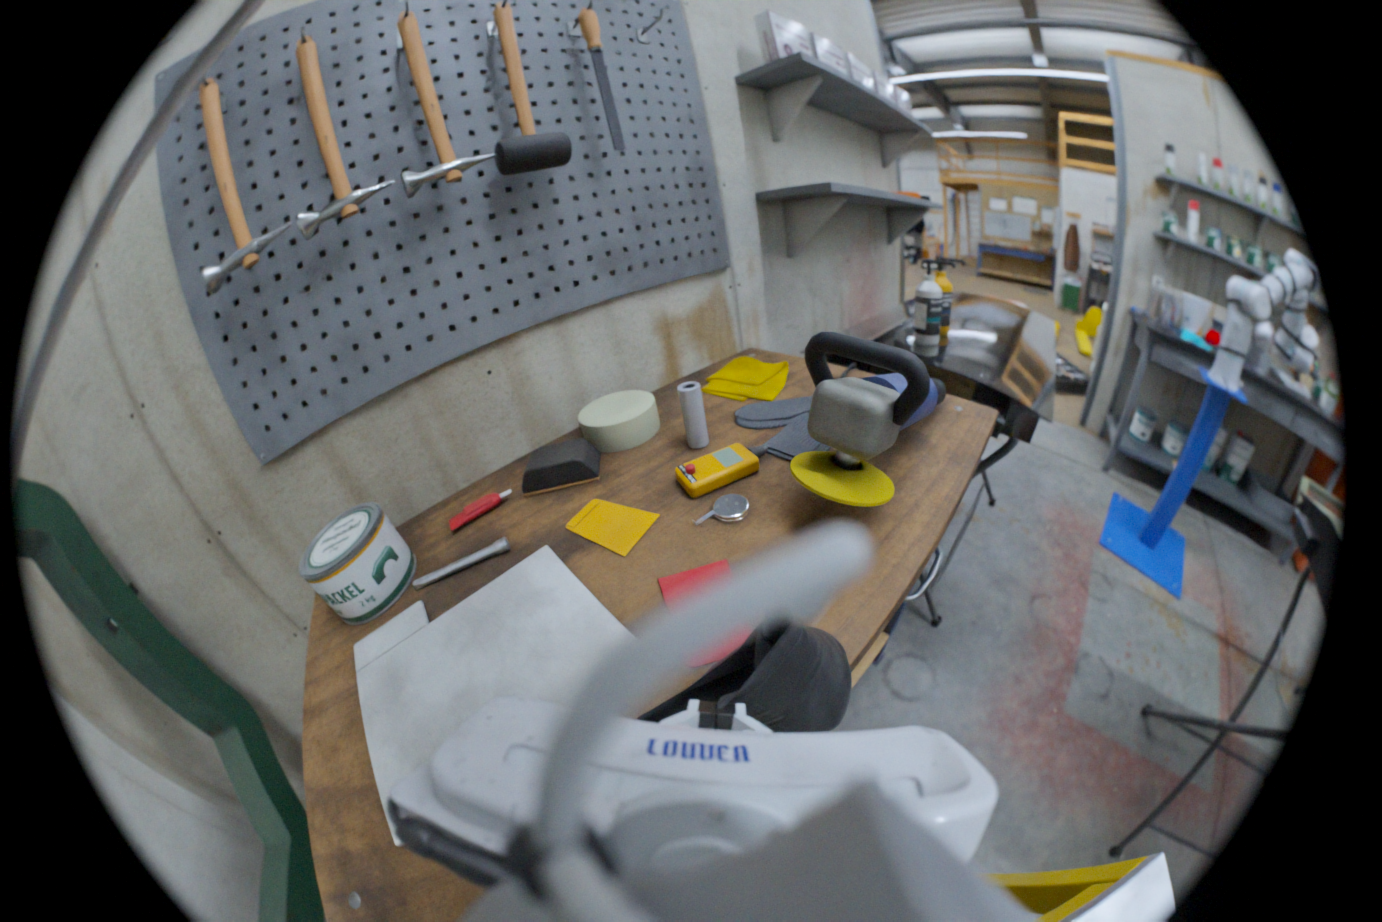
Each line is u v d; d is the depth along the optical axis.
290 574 0.422
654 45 0.454
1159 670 0.490
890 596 0.303
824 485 0.351
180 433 0.240
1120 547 0.932
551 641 0.322
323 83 0.195
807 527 0.399
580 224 0.557
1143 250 0.854
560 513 0.501
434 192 0.392
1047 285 5.682
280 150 0.208
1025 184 4.816
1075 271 3.693
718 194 0.697
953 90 4.672
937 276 0.712
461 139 0.376
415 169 0.357
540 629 0.335
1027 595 0.998
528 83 0.385
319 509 0.443
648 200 0.611
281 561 0.407
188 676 0.217
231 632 0.338
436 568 0.442
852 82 0.566
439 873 0.139
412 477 0.543
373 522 0.386
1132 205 0.778
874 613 0.293
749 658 0.237
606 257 0.612
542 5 0.308
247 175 0.190
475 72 0.327
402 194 0.364
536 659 0.306
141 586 0.188
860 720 0.874
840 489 0.344
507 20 0.269
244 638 0.359
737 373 0.769
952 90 4.688
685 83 0.532
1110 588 0.839
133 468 0.175
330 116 0.233
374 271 0.386
